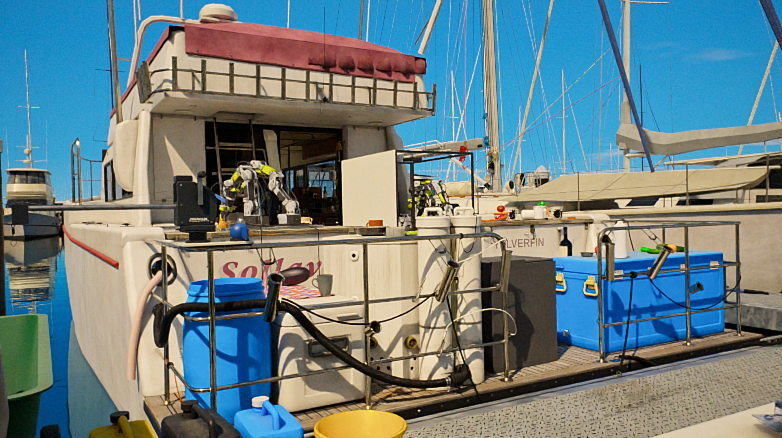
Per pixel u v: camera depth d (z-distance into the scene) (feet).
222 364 8.698
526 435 8.215
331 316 9.491
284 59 19.844
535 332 11.804
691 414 8.959
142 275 11.308
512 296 11.489
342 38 21.449
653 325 13.370
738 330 14.199
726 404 9.389
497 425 8.605
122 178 20.748
